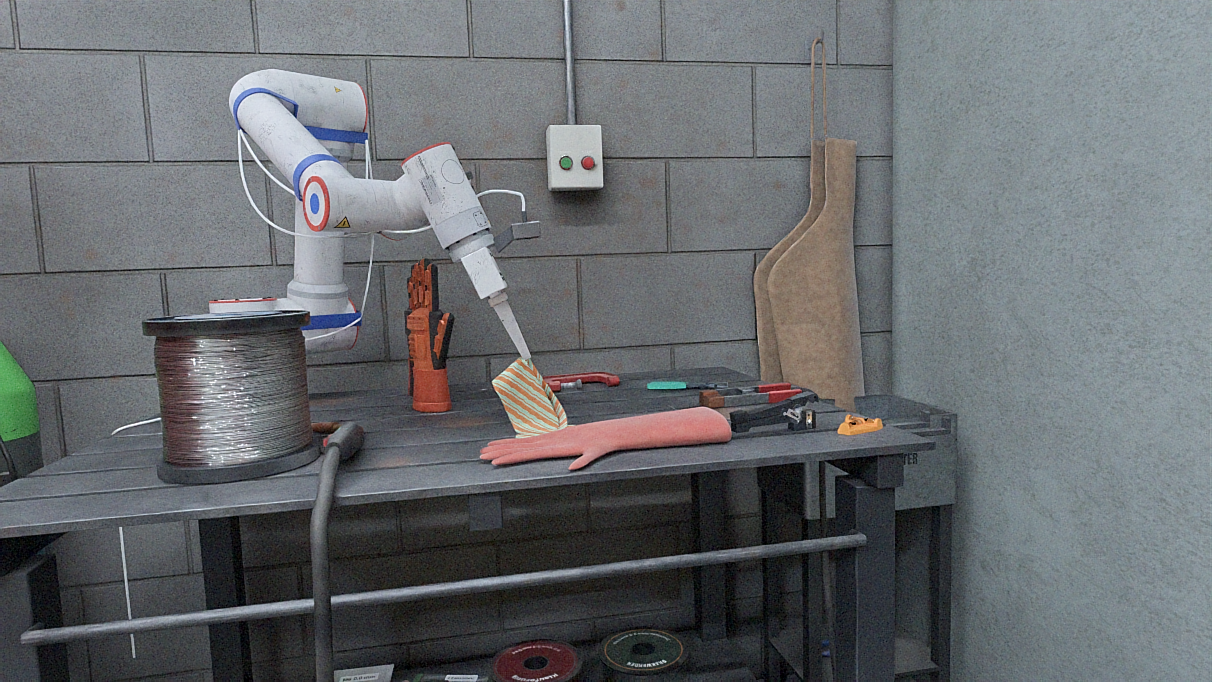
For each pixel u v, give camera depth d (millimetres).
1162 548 1192
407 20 1603
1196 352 1119
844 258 1783
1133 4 1189
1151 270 1184
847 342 1776
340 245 1439
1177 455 1158
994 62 1498
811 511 1506
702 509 1684
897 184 1848
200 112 1538
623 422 1014
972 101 1567
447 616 1741
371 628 1707
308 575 1668
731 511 1861
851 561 1017
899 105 1821
